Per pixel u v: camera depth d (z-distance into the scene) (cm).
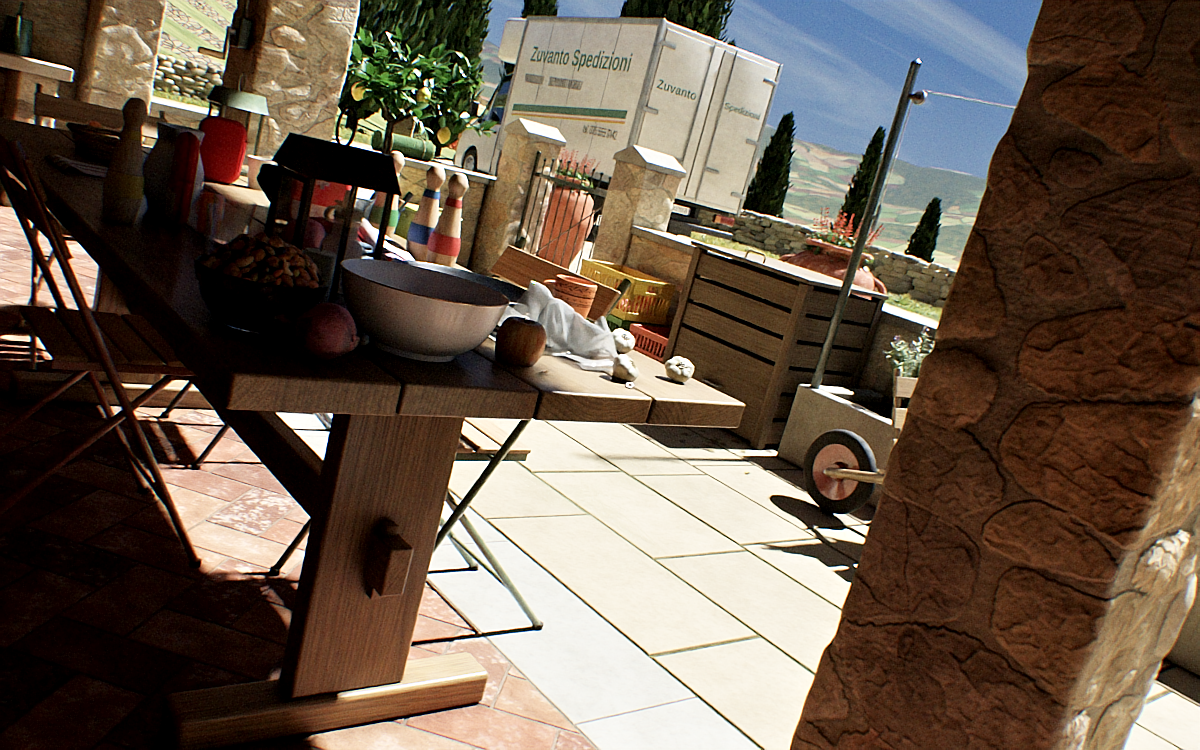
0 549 198.7
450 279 147.2
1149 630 132.4
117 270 145.7
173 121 595.9
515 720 189.5
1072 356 123.3
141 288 135.1
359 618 168.4
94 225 164.0
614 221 631.6
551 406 136.0
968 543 133.2
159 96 2077.8
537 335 144.4
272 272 120.8
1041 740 123.2
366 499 161.2
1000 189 131.9
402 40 2995.5
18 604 182.0
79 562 202.4
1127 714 140.1
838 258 624.6
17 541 203.5
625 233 623.1
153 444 273.0
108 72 558.1
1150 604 127.8
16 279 400.0
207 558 218.8
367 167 139.7
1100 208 121.8
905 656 139.3
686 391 159.2
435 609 224.3
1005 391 130.8
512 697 197.1
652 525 317.1
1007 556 128.9
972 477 132.6
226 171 264.1
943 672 134.1
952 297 136.8
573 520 302.4
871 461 367.1
